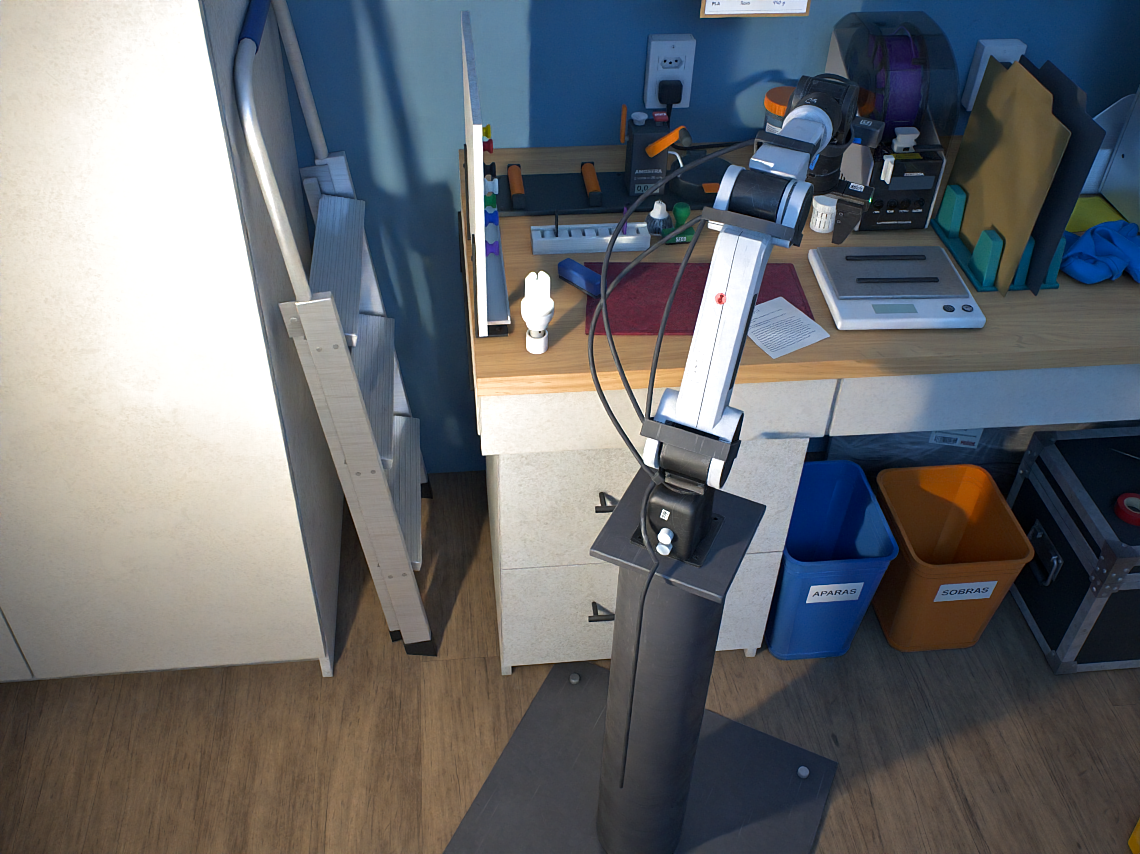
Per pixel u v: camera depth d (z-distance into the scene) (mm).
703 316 1161
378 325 1993
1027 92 1501
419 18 1747
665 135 1691
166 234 1343
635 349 1471
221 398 1519
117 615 1791
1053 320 1545
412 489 2026
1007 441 2304
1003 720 1953
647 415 1197
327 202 1821
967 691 1998
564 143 1918
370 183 1929
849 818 1801
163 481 1609
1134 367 1538
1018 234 1530
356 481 1718
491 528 2169
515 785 1820
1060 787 1853
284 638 1874
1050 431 2052
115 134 1252
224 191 1313
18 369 1451
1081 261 1599
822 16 1816
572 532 1739
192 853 1730
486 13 1753
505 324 1508
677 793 1595
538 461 1629
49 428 1522
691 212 1753
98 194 1299
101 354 1449
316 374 1602
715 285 1148
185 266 1375
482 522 2296
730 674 2015
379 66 1792
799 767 1857
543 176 1813
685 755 1531
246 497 1648
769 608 1923
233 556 1729
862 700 1978
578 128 1902
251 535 1702
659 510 1225
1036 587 2076
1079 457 2002
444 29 1763
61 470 1574
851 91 1310
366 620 2092
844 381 1497
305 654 1909
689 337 1495
